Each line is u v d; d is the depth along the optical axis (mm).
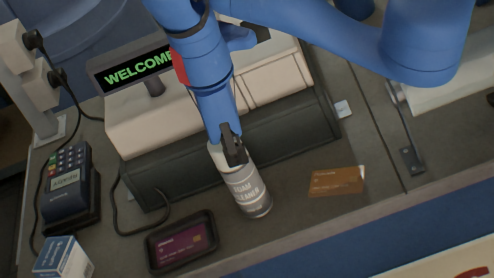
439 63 931
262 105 1375
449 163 1251
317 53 1590
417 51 923
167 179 1399
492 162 1225
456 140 1281
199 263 1299
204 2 1111
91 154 1597
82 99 2434
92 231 1457
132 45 1355
